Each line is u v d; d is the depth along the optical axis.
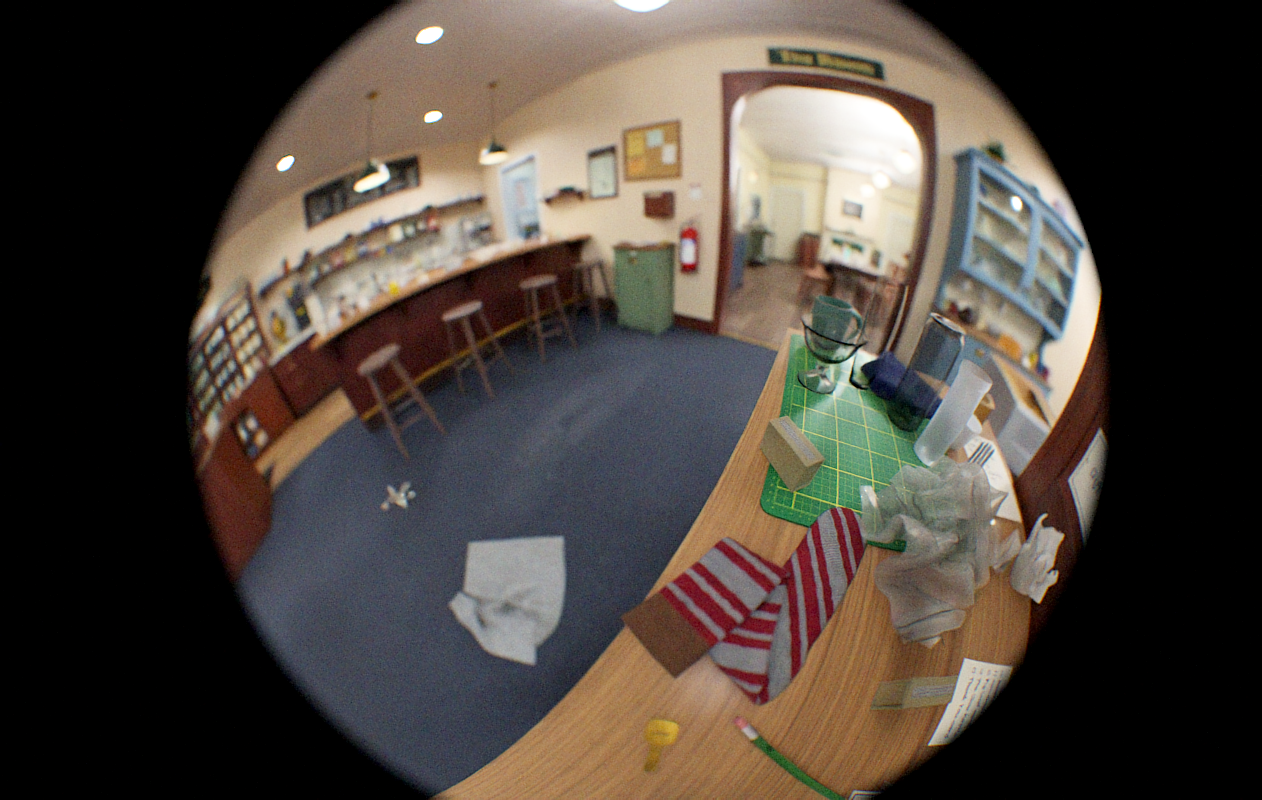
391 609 0.599
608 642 0.701
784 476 0.253
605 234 2.616
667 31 0.841
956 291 1.062
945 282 1.048
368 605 0.557
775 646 0.131
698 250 2.200
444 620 0.655
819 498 0.234
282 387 1.284
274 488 0.740
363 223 1.872
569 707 0.100
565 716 0.093
